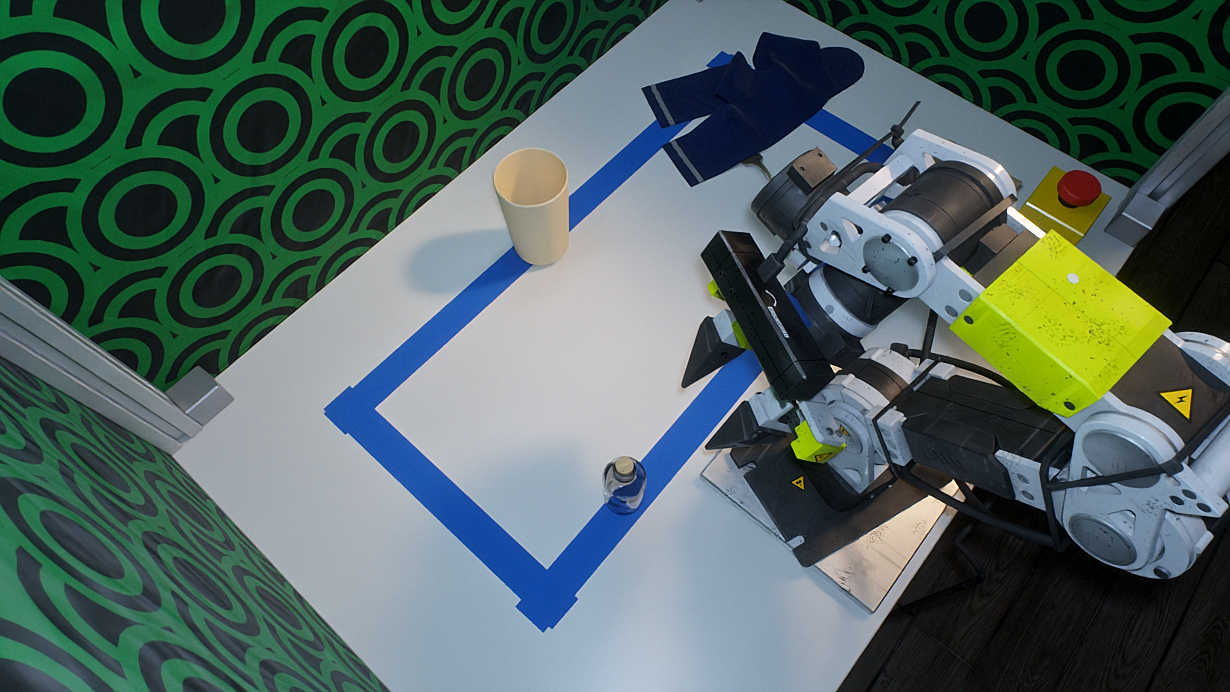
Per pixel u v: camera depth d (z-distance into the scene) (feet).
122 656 0.988
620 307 2.652
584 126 3.023
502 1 2.529
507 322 2.629
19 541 1.027
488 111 2.828
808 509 2.254
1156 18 2.404
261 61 1.964
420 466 2.399
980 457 1.569
